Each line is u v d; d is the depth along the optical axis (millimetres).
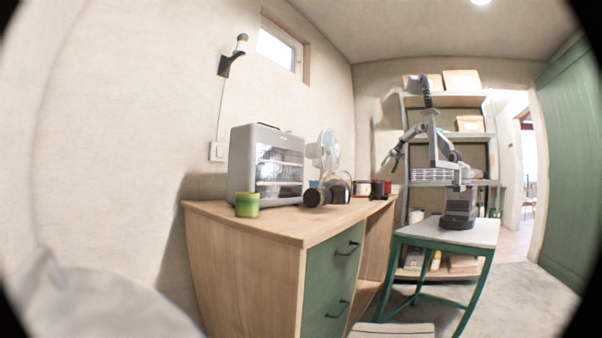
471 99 1235
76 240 285
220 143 824
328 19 1464
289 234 382
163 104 618
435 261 1292
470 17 790
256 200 519
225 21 808
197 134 758
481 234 501
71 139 301
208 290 590
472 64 1311
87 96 337
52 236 203
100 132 404
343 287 594
